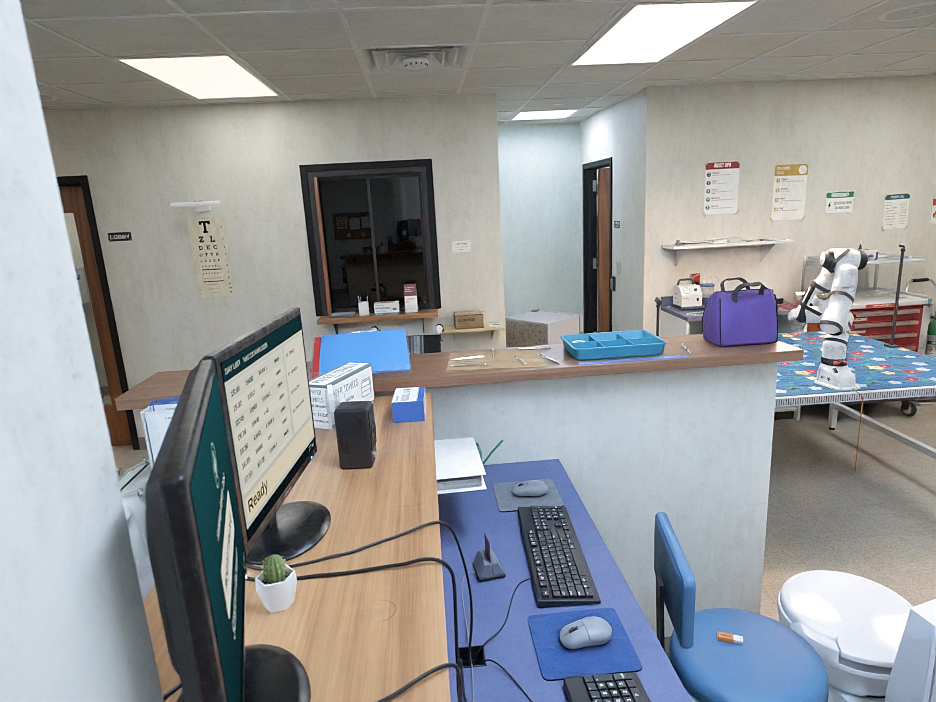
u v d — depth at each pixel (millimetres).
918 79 4725
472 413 2099
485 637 1295
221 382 886
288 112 4408
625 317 5446
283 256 4642
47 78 3351
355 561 1055
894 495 3558
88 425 462
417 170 4564
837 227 4949
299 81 3773
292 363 1201
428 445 1547
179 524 474
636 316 5158
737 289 2107
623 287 5444
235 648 638
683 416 2167
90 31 2570
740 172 4779
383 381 1964
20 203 401
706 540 2295
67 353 441
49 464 412
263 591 917
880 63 4187
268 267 4651
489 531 1711
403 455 1493
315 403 1694
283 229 4595
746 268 4966
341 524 1181
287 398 1163
